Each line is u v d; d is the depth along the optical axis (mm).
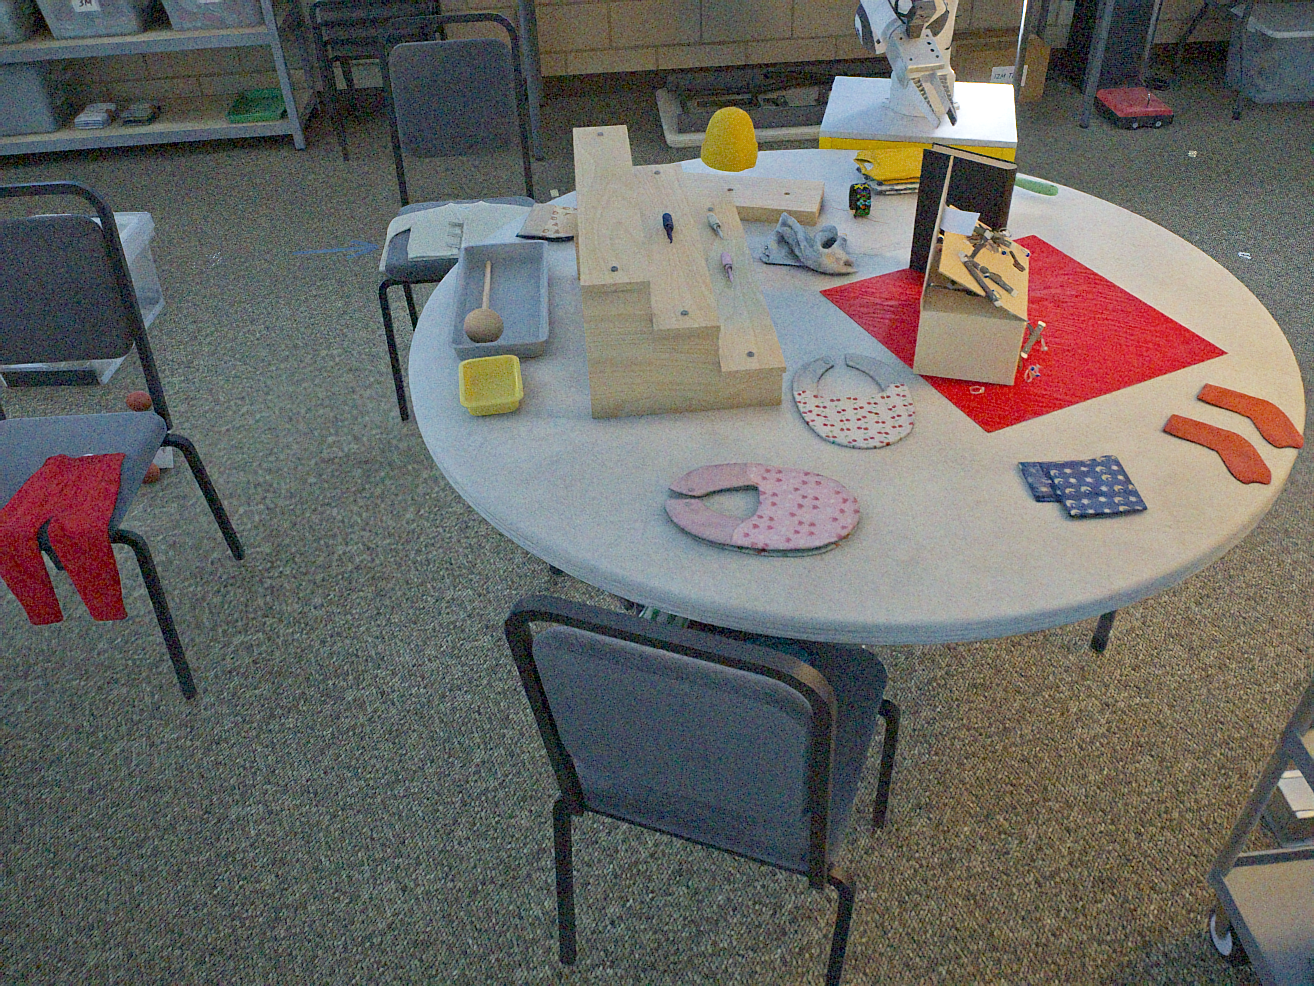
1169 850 1923
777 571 1439
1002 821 1982
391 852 1972
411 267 2750
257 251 3858
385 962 1809
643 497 1566
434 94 2899
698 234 1825
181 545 2644
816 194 2261
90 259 2115
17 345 2194
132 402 3057
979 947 1797
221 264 3790
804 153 2511
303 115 4595
